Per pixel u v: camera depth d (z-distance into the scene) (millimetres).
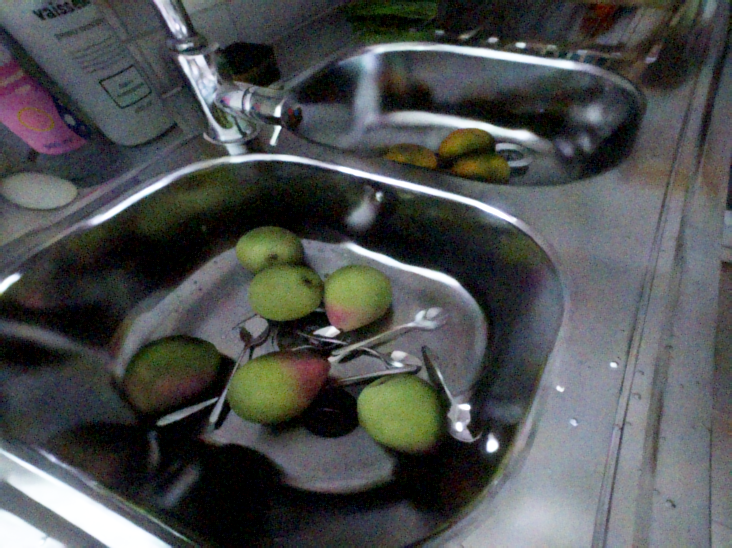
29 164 363
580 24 580
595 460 196
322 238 480
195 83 330
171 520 190
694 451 196
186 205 396
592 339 240
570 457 197
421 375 371
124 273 374
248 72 447
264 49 466
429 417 285
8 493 192
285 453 327
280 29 555
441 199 341
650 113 410
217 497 240
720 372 1071
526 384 241
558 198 326
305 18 588
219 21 468
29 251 297
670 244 290
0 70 274
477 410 320
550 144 590
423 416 283
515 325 346
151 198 361
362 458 323
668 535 175
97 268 347
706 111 407
